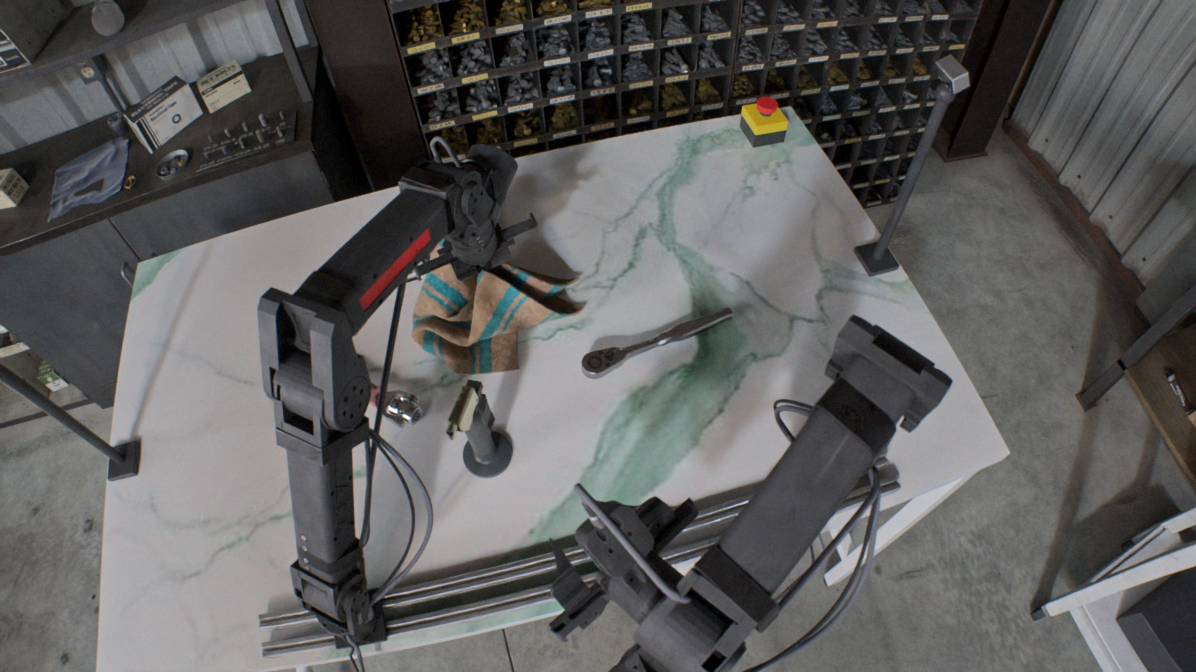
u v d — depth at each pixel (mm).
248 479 878
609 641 1569
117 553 803
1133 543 1541
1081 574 1570
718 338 997
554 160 1225
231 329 1029
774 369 964
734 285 1052
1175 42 1689
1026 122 2522
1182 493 1672
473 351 987
